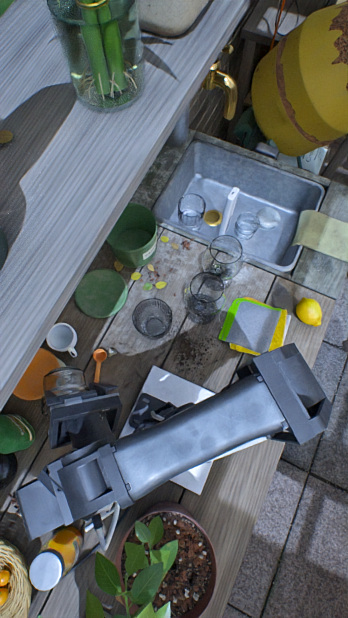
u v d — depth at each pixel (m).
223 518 0.636
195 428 0.315
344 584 1.304
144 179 0.874
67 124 0.345
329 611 1.279
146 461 0.314
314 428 0.295
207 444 0.310
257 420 0.307
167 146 0.905
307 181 0.862
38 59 0.374
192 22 0.369
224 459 0.667
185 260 0.802
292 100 0.894
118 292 0.771
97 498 0.310
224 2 0.397
